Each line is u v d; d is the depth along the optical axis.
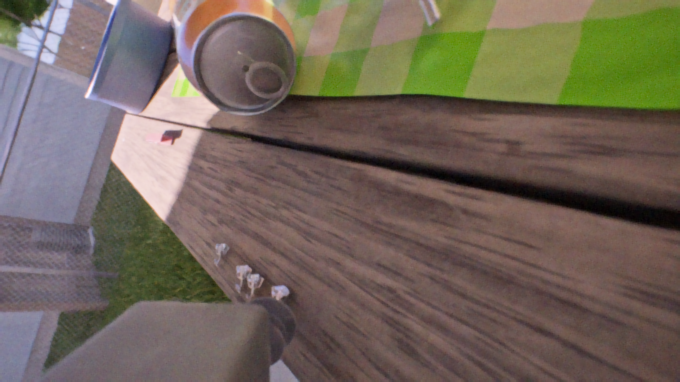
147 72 0.473
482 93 0.105
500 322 0.088
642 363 0.067
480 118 0.105
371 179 0.133
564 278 0.080
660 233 0.070
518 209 0.091
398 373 0.105
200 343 0.056
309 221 0.156
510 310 0.087
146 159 0.432
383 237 0.122
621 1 0.083
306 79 0.185
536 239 0.086
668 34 0.075
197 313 0.066
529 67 0.096
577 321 0.076
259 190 0.197
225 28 0.151
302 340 0.140
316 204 0.155
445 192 0.108
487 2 0.111
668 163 0.071
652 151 0.073
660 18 0.077
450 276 0.100
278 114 0.202
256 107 0.188
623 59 0.080
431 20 0.120
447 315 0.098
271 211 0.182
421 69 0.126
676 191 0.069
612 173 0.078
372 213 0.129
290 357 0.143
